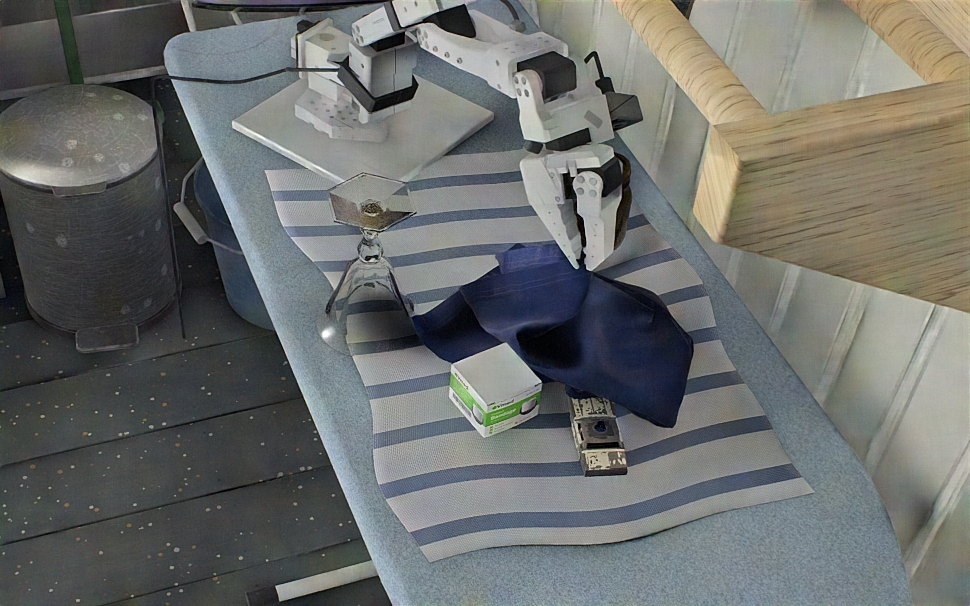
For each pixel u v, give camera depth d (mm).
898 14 549
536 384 1098
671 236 1280
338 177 1295
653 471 1085
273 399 2247
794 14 1129
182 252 2474
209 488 2115
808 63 1127
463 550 1022
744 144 457
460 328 1175
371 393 1123
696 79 514
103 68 2786
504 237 1265
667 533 1045
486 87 1424
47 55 2720
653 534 1044
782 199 474
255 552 2039
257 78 1393
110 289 2228
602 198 1092
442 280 1221
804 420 1132
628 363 1131
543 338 1145
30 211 2109
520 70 1063
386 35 1203
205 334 2338
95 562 2010
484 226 1274
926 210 508
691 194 1369
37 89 2760
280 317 1182
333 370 1140
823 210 487
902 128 470
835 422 1218
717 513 1061
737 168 455
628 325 1164
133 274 2230
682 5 1041
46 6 2657
